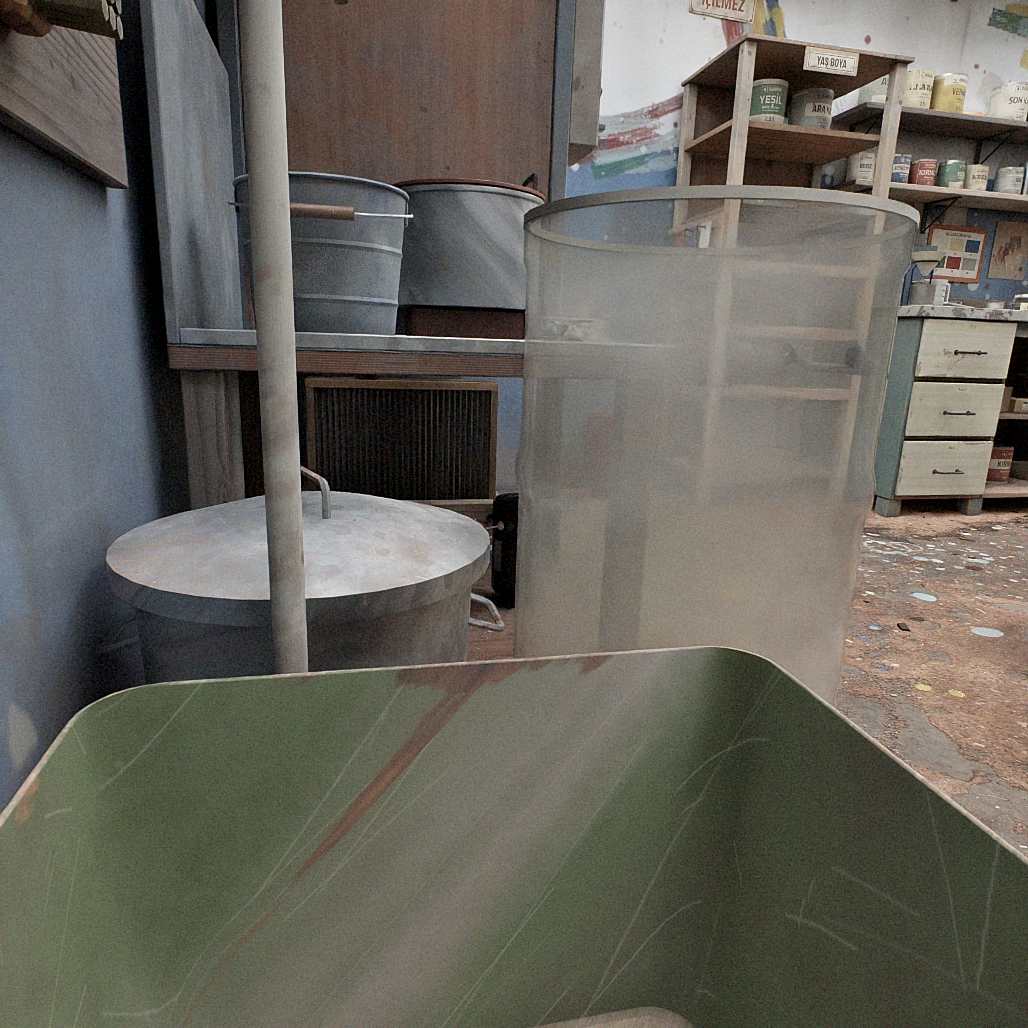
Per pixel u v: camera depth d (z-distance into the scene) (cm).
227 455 91.5
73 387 64.7
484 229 114.4
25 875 31.7
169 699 43.3
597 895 50.6
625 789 50.5
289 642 50.5
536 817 49.2
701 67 282.2
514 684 48.2
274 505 48.0
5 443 51.8
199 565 58.0
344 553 60.5
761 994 45.0
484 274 116.1
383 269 95.3
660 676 50.6
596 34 145.4
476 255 115.0
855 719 135.0
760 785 48.3
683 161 302.5
